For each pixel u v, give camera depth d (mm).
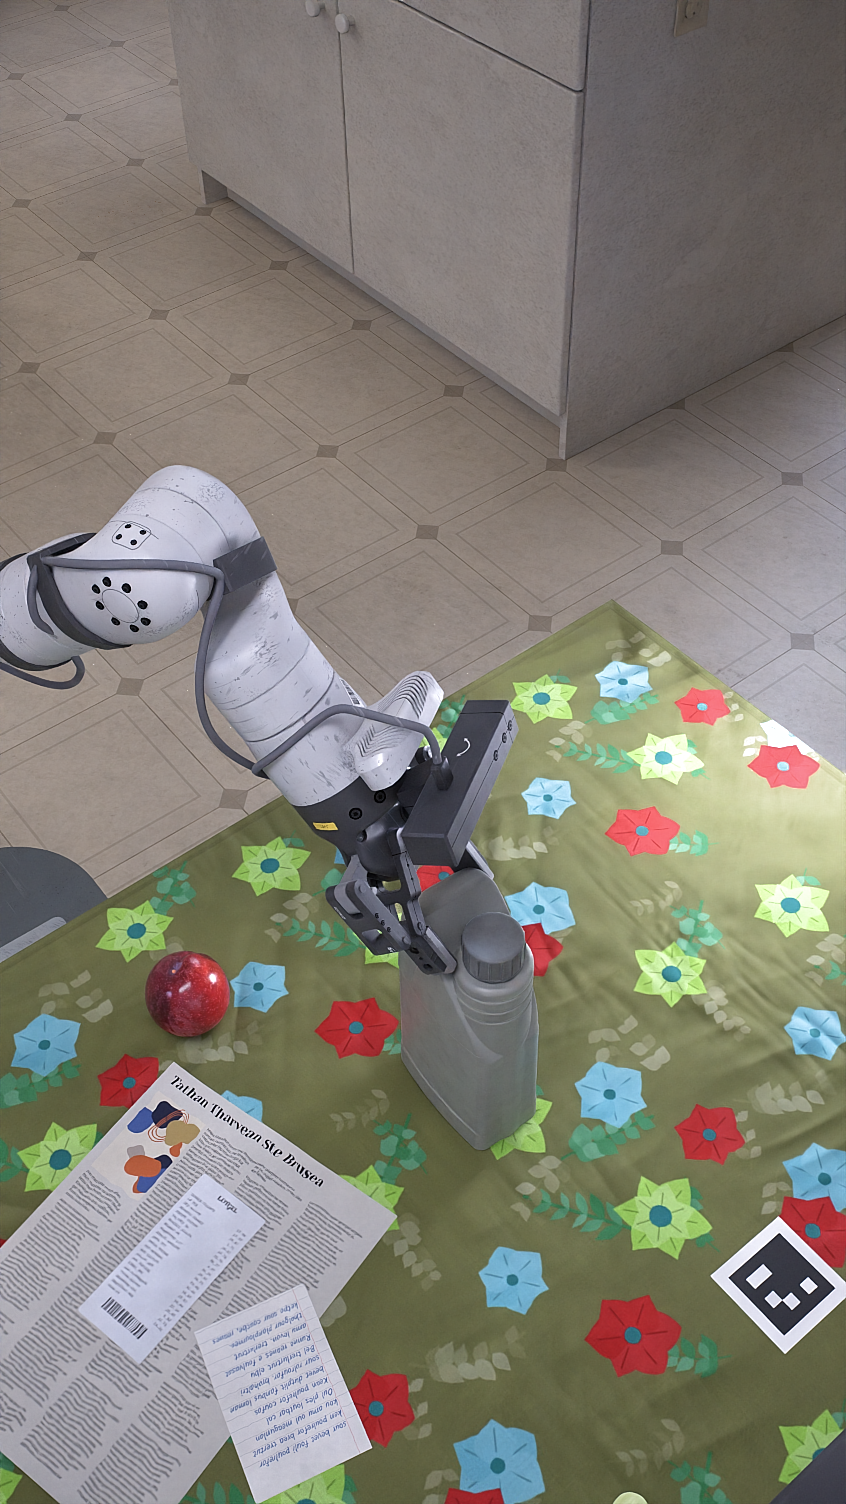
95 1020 1193
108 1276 1052
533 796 1339
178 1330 1026
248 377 2997
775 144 2639
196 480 853
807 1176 1093
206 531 841
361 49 2658
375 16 2580
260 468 2800
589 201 2429
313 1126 1128
